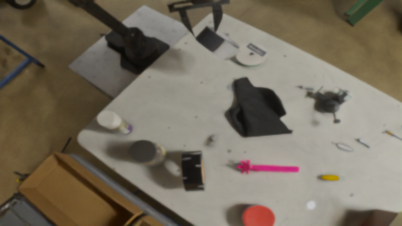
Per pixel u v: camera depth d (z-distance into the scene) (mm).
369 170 746
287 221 709
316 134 796
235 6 1909
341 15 1842
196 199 745
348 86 848
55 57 1829
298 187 742
